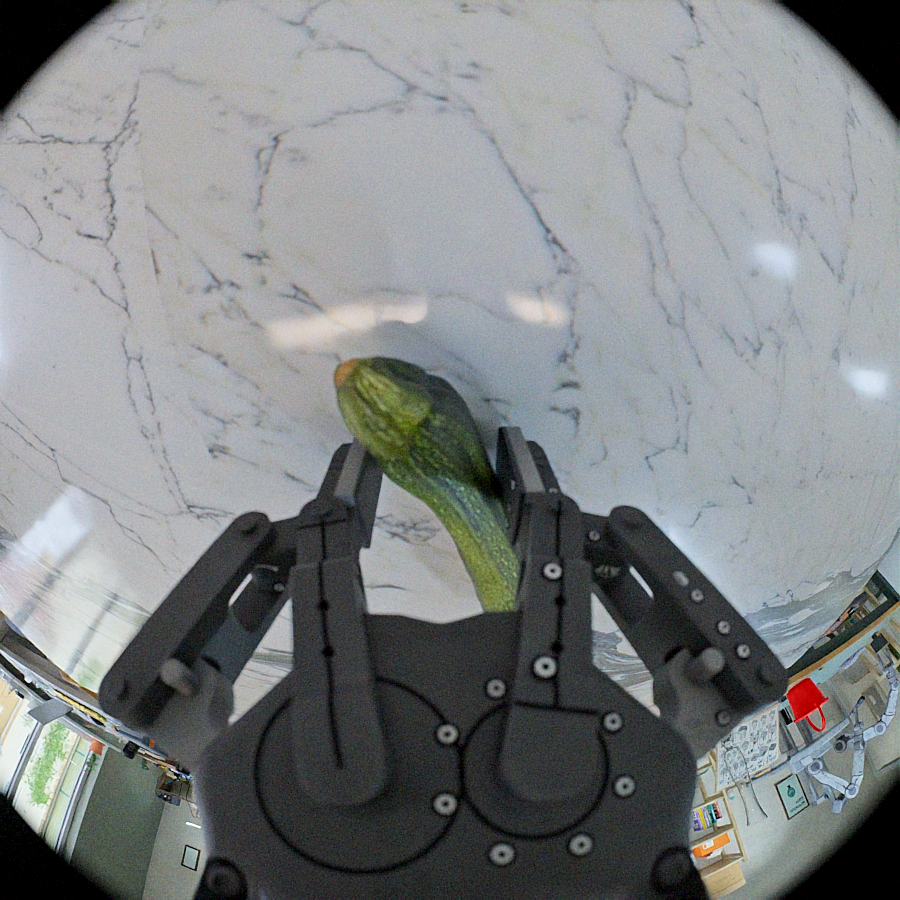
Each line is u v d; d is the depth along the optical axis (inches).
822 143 2.33
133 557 6.43
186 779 72.41
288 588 3.35
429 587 6.73
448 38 2.35
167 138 2.61
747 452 5.39
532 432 5.05
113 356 4.07
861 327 3.94
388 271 3.89
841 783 23.95
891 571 57.42
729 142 2.77
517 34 2.30
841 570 8.83
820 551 7.65
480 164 3.25
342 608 2.16
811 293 3.77
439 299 4.08
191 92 2.32
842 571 8.90
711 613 2.15
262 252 3.64
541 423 4.98
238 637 2.59
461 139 3.09
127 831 45.87
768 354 4.39
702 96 2.47
